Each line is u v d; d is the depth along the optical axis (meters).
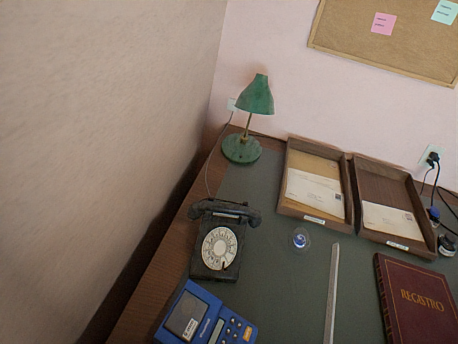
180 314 0.560
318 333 0.625
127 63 0.507
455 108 1.074
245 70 1.142
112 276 0.720
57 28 0.337
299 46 1.074
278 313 0.641
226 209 0.731
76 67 0.386
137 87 0.567
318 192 0.990
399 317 0.671
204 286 0.652
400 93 1.084
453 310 0.717
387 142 1.169
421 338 0.642
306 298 0.683
